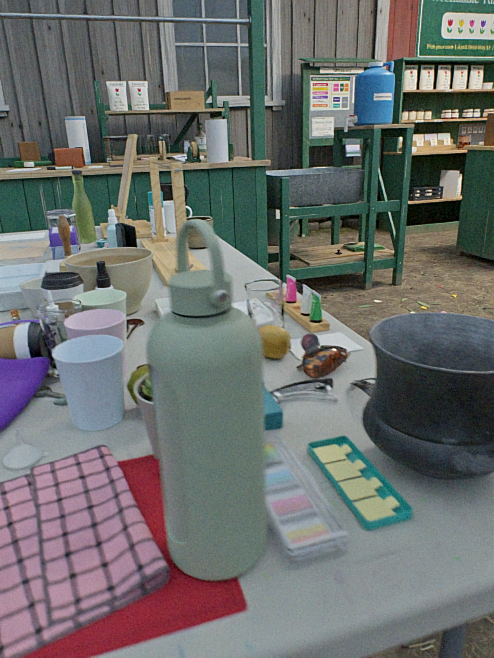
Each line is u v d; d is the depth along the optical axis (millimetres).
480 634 1124
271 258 3827
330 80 4961
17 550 415
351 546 411
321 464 500
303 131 5028
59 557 405
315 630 344
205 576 376
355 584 376
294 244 5055
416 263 4197
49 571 393
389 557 399
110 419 586
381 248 3723
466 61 5144
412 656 1082
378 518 433
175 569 393
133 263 899
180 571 391
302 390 642
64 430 588
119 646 335
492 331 509
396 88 5038
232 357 319
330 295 3461
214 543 364
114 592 372
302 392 634
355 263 3475
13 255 1479
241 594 370
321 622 349
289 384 641
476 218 4120
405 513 431
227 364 317
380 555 401
